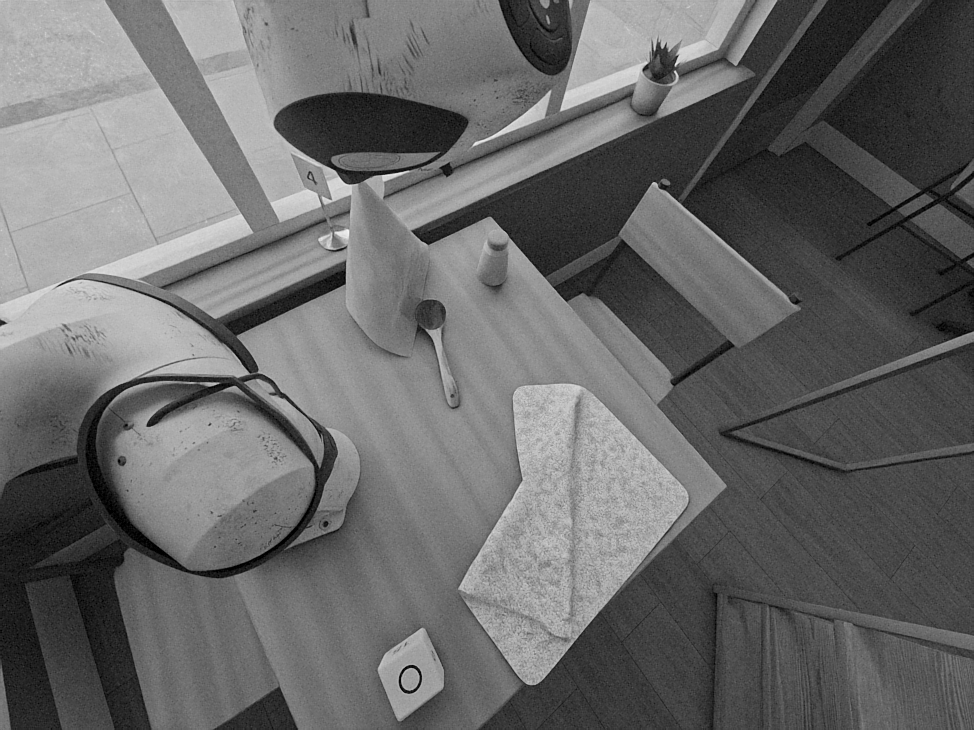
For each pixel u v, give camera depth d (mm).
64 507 899
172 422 239
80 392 237
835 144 2206
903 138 1984
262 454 252
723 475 1422
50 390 224
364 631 522
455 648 524
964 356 1761
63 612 1037
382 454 618
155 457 230
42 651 945
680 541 1313
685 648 1187
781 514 1384
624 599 1225
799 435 1518
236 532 235
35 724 852
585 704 1106
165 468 228
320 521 564
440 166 346
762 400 1566
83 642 1041
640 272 1776
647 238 895
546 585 554
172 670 703
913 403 1631
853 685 790
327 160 226
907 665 804
